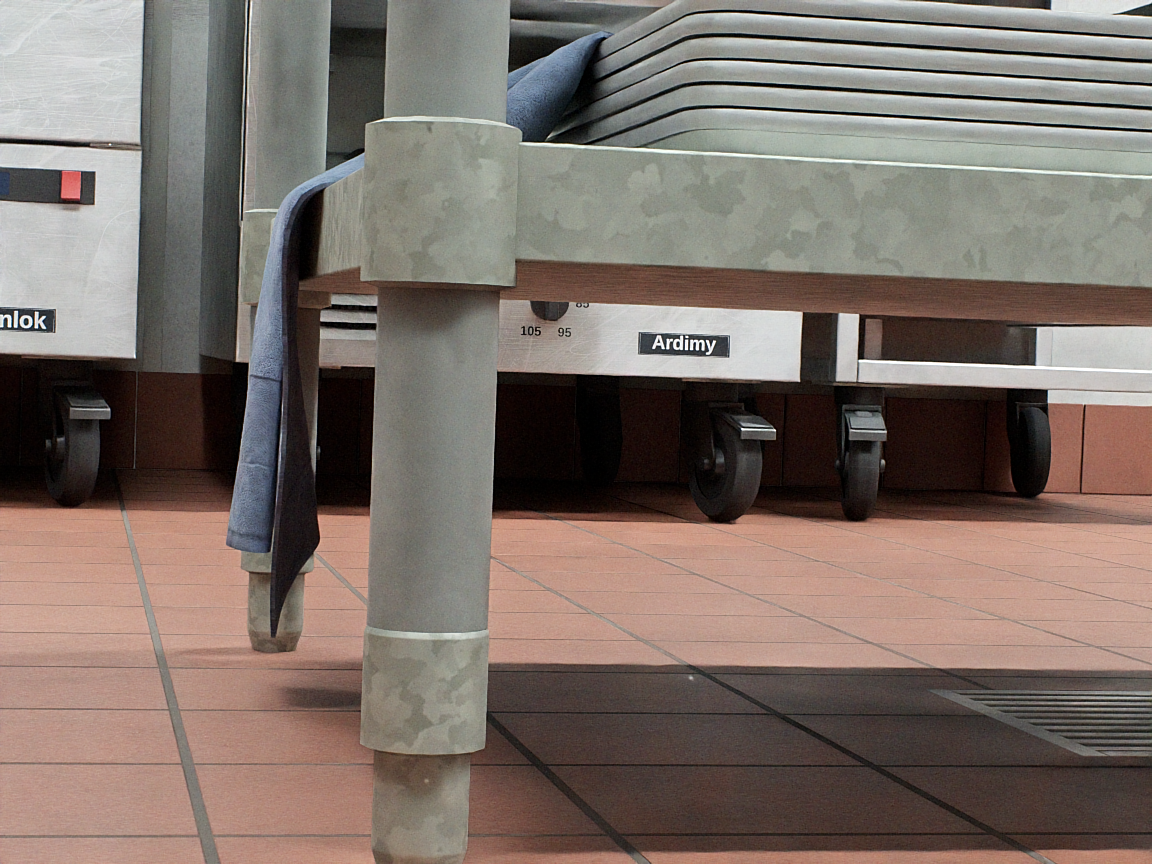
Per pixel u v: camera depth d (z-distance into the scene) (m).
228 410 3.306
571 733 1.165
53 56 2.434
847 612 1.769
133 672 1.318
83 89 2.441
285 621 1.423
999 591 1.978
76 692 1.237
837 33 0.931
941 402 3.504
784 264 0.834
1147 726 1.261
